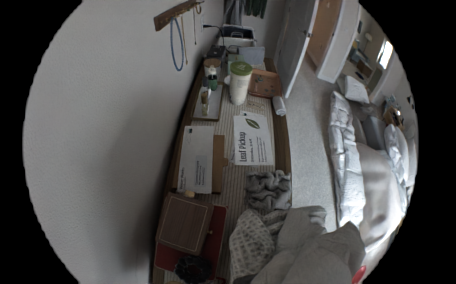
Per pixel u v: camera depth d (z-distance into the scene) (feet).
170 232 1.045
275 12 4.509
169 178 1.724
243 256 0.515
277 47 6.124
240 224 0.659
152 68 1.171
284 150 1.928
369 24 4.974
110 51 0.595
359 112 5.990
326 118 5.530
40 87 0.177
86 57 0.426
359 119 4.576
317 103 5.928
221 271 1.221
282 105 2.073
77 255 0.315
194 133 1.858
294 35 4.322
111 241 0.704
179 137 1.987
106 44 0.534
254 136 1.996
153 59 1.142
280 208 1.527
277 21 4.909
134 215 1.095
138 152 1.179
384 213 2.134
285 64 5.792
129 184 1.048
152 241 1.409
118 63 0.713
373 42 6.436
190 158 1.706
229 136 2.007
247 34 4.900
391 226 1.543
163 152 1.747
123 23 0.583
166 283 1.068
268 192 1.558
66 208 0.374
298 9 3.370
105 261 0.553
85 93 0.509
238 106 2.254
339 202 3.680
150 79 1.188
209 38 3.340
